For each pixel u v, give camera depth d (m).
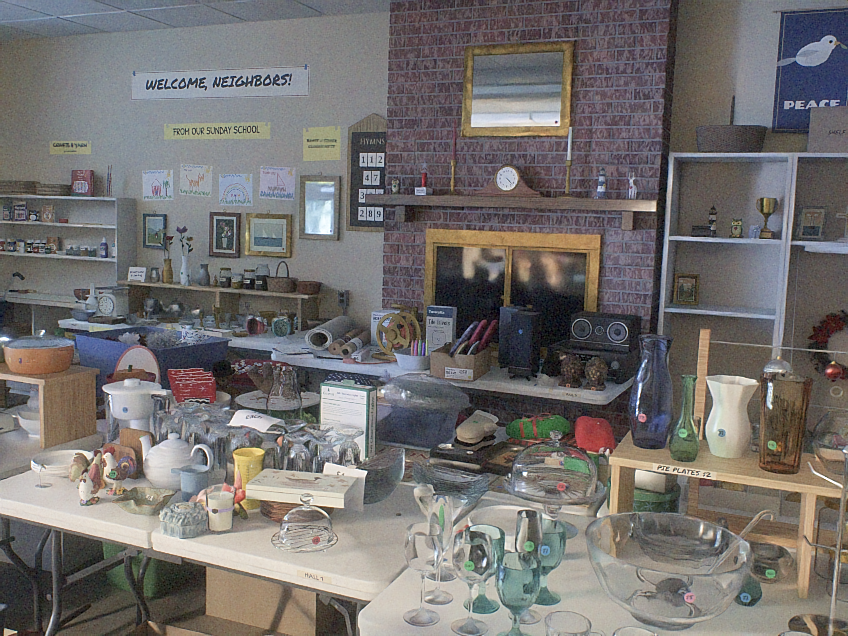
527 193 4.462
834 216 4.241
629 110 4.320
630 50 4.289
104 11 5.343
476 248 5.011
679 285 4.493
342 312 5.454
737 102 4.382
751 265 4.420
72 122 6.229
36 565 3.101
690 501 2.112
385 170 4.907
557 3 4.415
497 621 1.564
